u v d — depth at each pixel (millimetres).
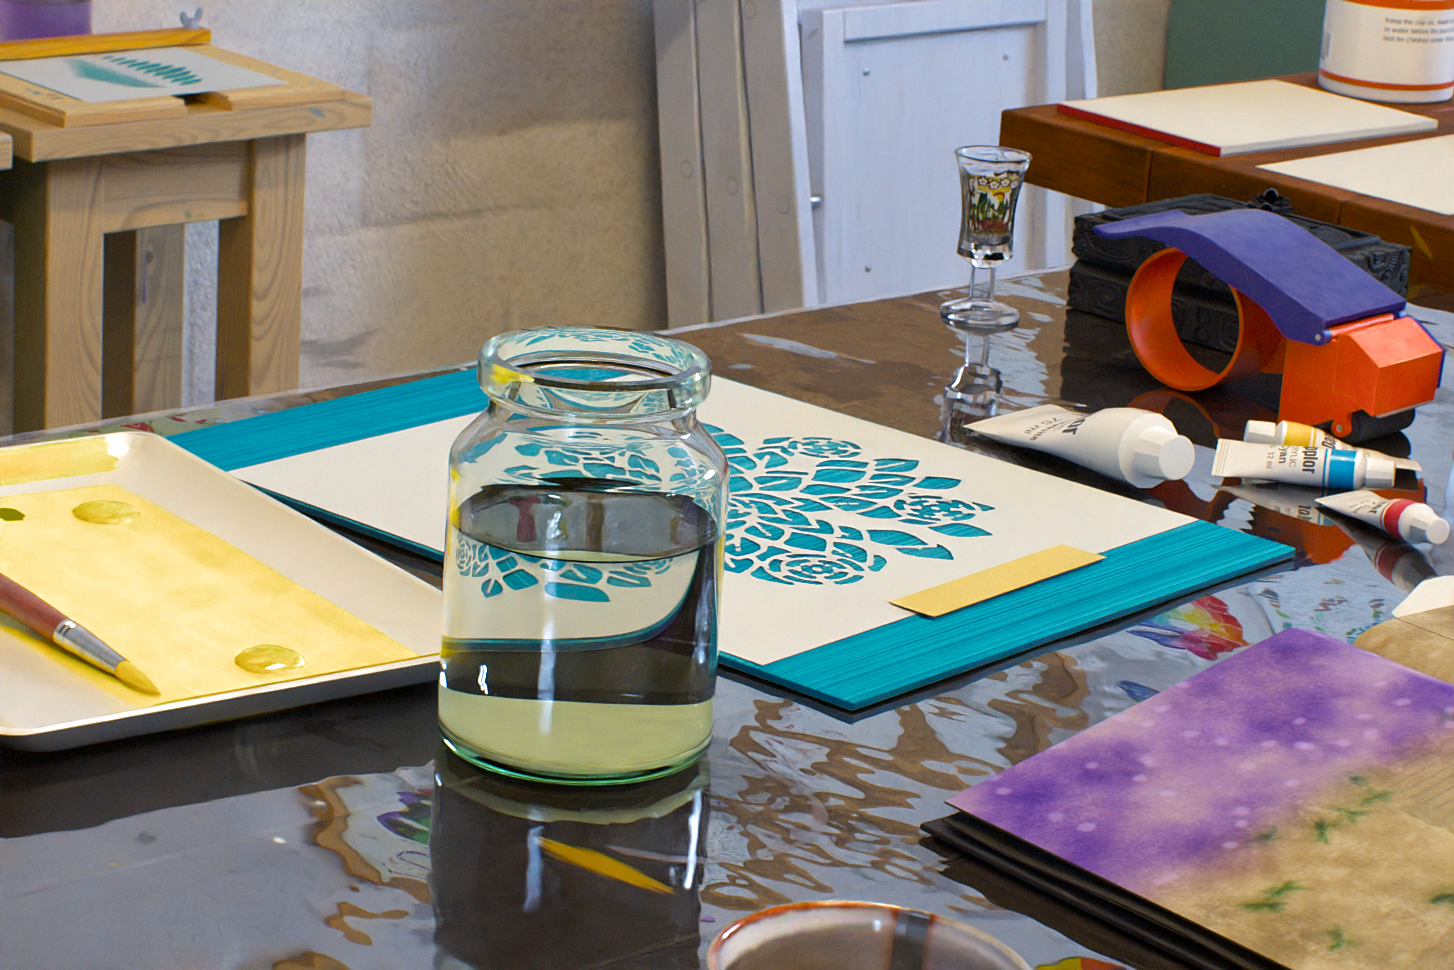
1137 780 1325
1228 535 1675
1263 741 1343
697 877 1280
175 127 3094
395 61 3655
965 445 1808
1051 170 2441
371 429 1750
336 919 1228
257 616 1483
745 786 1363
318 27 3582
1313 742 1339
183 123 3099
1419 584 1515
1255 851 1273
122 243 3385
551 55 3785
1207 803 1306
